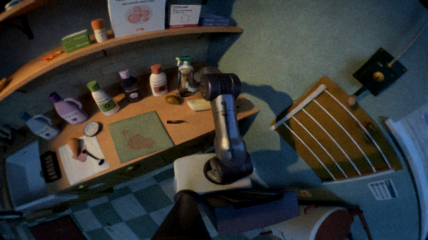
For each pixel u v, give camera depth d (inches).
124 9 10.31
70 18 9.54
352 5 6.08
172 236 2.42
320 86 16.92
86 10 10.13
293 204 9.59
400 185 9.20
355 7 6.03
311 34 14.10
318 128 21.94
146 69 31.85
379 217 11.72
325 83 16.94
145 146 24.20
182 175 19.02
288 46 18.54
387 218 9.62
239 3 18.15
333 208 17.94
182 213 5.33
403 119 11.11
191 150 37.86
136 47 24.27
